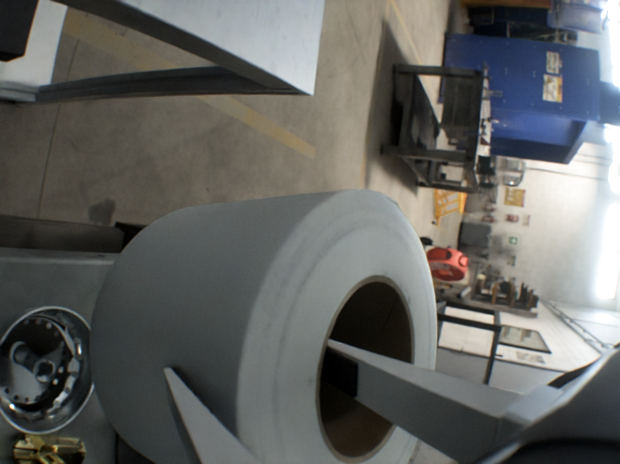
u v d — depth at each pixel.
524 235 11.686
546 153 8.141
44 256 0.248
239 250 0.152
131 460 0.321
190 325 0.144
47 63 0.890
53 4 0.851
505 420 0.098
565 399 0.078
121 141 1.343
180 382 0.130
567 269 11.104
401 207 5.036
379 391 0.138
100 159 1.278
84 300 0.272
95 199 1.286
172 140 1.563
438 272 6.712
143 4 0.322
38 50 0.855
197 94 0.714
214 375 0.131
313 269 0.151
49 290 0.245
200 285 0.151
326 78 2.673
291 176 2.463
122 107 1.318
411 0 4.275
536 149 8.231
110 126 1.289
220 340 0.133
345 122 3.071
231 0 0.424
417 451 1.520
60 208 1.168
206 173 1.779
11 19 0.677
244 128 1.971
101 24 1.160
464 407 0.110
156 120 1.470
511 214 11.878
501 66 5.892
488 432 0.103
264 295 0.133
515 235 11.657
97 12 0.325
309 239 0.150
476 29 9.986
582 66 5.376
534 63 5.686
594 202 10.888
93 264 0.276
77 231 0.983
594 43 10.952
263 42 0.494
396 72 4.075
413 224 5.842
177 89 0.695
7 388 0.216
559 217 11.300
